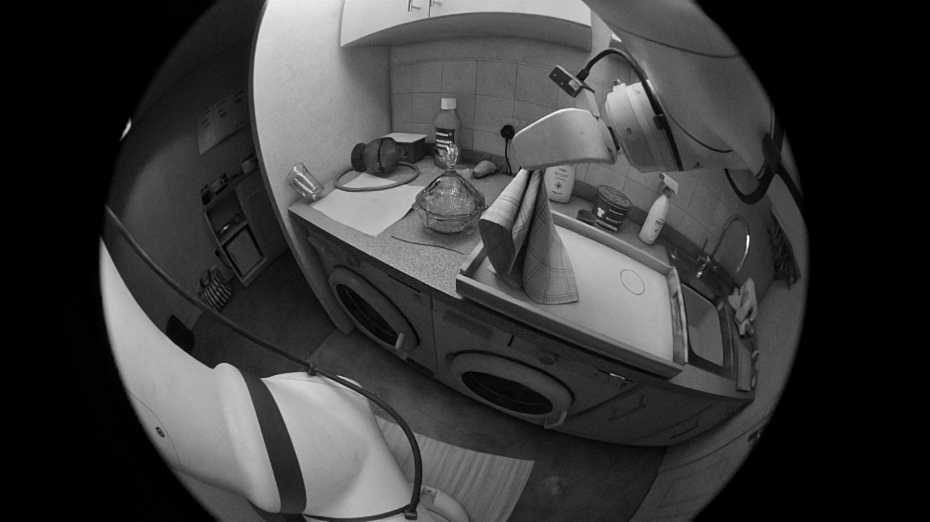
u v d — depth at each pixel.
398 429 0.345
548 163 0.179
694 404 0.252
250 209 1.280
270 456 0.058
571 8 0.167
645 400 0.373
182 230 0.780
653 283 0.419
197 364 0.061
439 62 0.658
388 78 0.788
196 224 0.953
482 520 0.187
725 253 0.398
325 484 0.080
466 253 0.517
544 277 0.377
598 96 0.486
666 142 0.107
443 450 0.318
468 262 0.394
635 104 0.114
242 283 1.388
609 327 0.345
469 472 0.282
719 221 0.381
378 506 0.093
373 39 0.472
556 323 0.329
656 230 0.532
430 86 0.753
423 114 0.860
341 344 1.240
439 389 1.094
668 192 0.444
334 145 0.758
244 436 0.053
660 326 0.330
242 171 1.159
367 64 0.648
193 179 0.758
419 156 0.903
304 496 0.053
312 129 0.629
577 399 0.556
